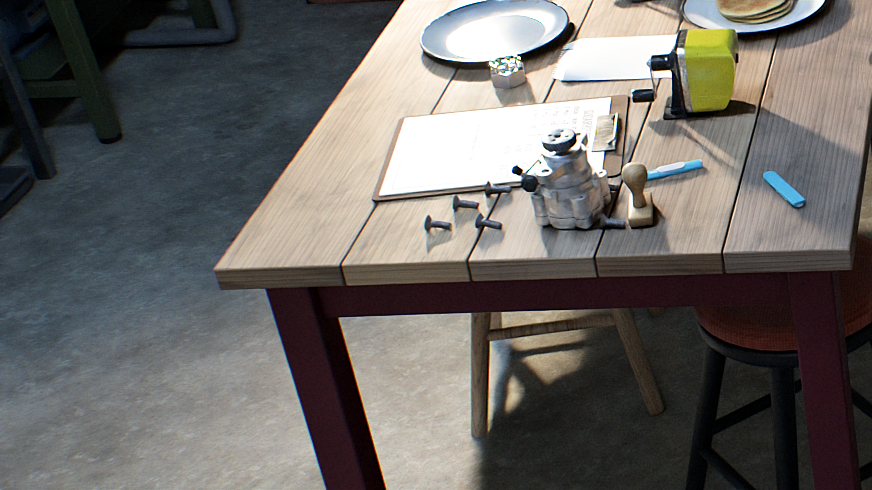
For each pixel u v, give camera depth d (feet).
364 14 15.373
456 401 10.411
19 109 12.947
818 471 7.616
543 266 7.005
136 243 12.338
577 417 10.165
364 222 7.357
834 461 7.579
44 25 14.191
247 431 10.366
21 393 10.927
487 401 10.034
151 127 13.842
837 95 7.953
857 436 9.778
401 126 8.046
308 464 10.043
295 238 7.292
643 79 8.267
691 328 10.824
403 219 7.345
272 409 10.525
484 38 8.782
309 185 7.667
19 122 13.005
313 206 7.507
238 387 10.752
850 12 8.701
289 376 10.797
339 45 14.864
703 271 6.953
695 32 7.839
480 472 9.825
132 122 13.943
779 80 8.133
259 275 7.140
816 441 7.531
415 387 10.571
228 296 11.641
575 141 7.065
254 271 7.132
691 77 7.759
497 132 7.898
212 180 13.021
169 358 11.091
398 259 7.076
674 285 7.241
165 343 11.239
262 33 15.199
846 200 7.153
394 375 10.698
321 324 7.443
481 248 7.090
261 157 13.263
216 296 11.655
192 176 13.101
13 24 13.740
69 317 11.606
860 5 8.761
